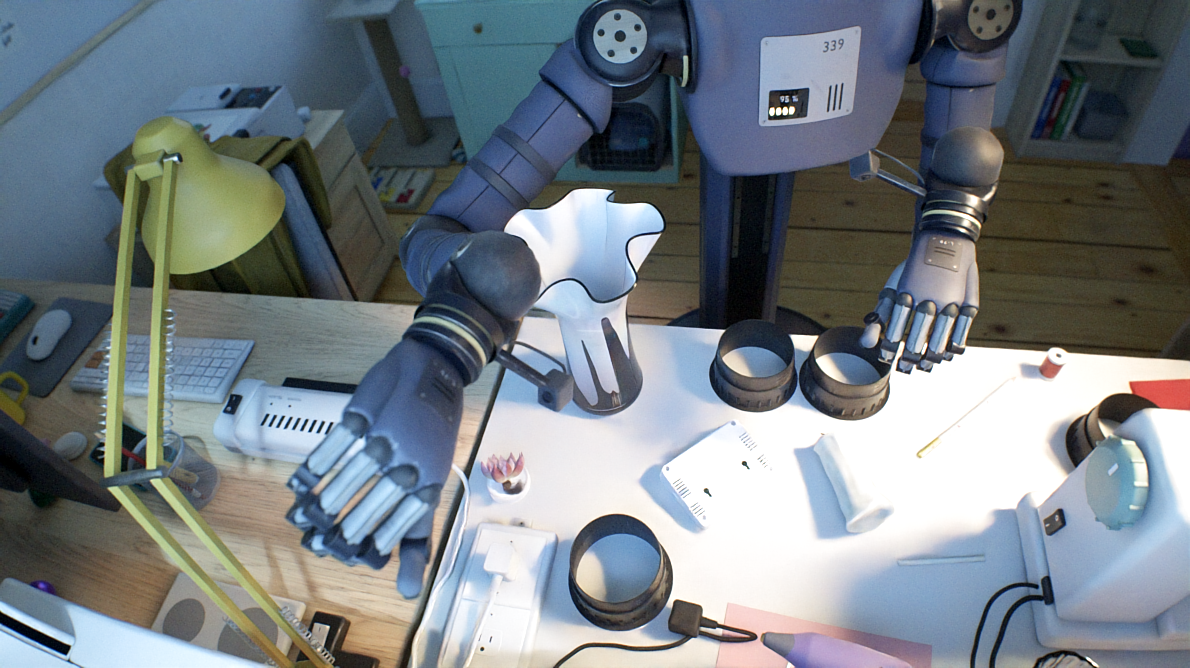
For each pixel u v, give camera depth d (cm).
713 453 79.0
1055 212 210.4
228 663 47.8
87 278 156.2
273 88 165.2
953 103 80.6
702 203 121.6
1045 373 83.0
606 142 248.9
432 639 70.7
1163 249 194.3
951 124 82.1
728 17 72.5
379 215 209.7
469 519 79.9
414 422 37.5
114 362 47.1
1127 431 51.2
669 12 72.1
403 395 38.3
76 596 78.4
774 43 74.0
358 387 37.8
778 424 84.2
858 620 67.3
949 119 81.9
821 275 202.5
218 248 58.4
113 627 50.2
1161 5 190.0
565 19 197.2
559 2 193.2
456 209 75.1
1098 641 58.4
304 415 86.8
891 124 251.7
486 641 67.5
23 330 115.5
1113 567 51.1
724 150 84.4
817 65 75.7
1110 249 196.8
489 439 87.3
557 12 195.8
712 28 72.3
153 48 169.3
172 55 176.2
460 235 55.5
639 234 67.0
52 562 81.9
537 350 51.4
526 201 76.7
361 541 35.6
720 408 86.7
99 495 69.1
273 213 62.1
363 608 75.1
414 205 244.5
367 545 36.1
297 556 80.3
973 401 83.1
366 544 36.1
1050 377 82.9
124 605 77.2
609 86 74.1
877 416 83.3
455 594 73.9
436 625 71.7
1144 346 171.5
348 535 34.8
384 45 238.1
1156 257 192.5
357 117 270.8
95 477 91.0
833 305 194.0
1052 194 216.4
